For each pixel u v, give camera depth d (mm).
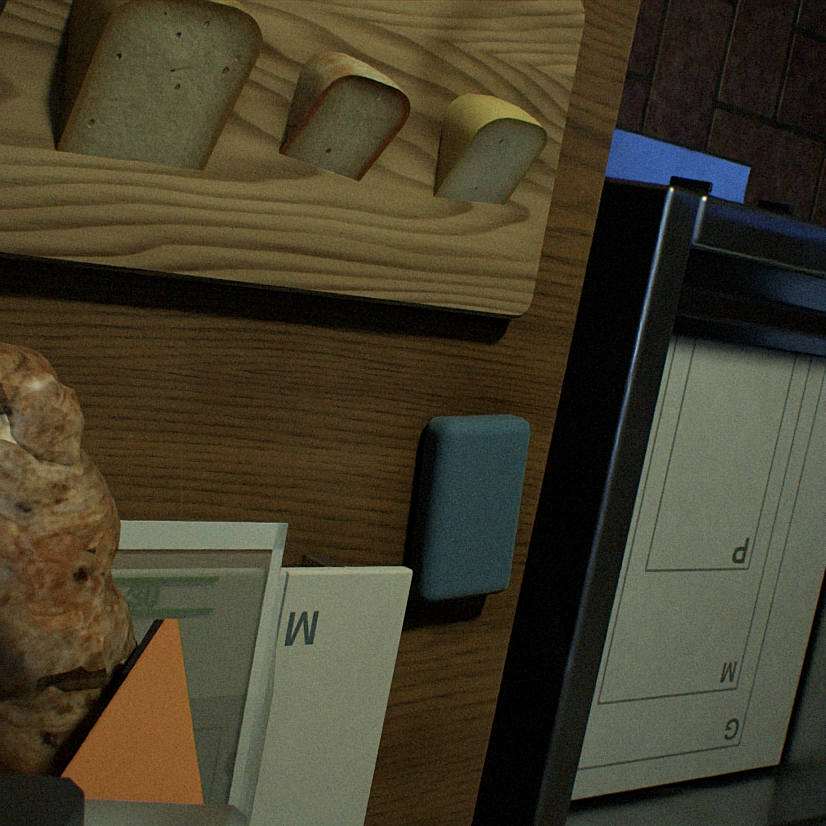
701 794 1122
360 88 626
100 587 232
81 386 620
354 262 677
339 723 679
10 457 221
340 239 669
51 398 225
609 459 873
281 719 655
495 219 728
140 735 191
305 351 693
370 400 725
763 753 1189
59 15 558
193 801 168
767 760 1195
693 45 2146
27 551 222
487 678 826
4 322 591
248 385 676
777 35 2265
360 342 713
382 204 680
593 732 1038
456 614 799
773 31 2257
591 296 892
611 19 773
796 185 2380
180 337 647
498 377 779
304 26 631
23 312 596
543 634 905
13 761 230
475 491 756
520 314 754
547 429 812
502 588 787
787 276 1098
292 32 627
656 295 861
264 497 696
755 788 1158
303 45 632
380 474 740
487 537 769
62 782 142
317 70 626
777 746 1200
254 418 682
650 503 1021
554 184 774
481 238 724
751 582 1122
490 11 696
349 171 661
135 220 599
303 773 671
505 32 705
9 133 556
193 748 186
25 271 592
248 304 666
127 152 588
